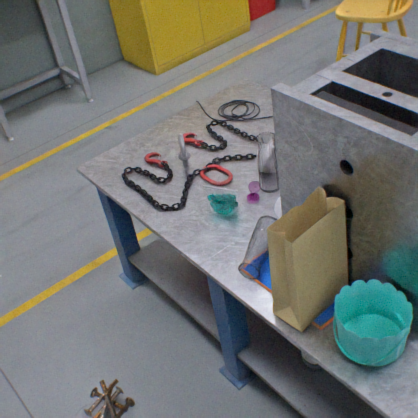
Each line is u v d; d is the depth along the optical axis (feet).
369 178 4.664
